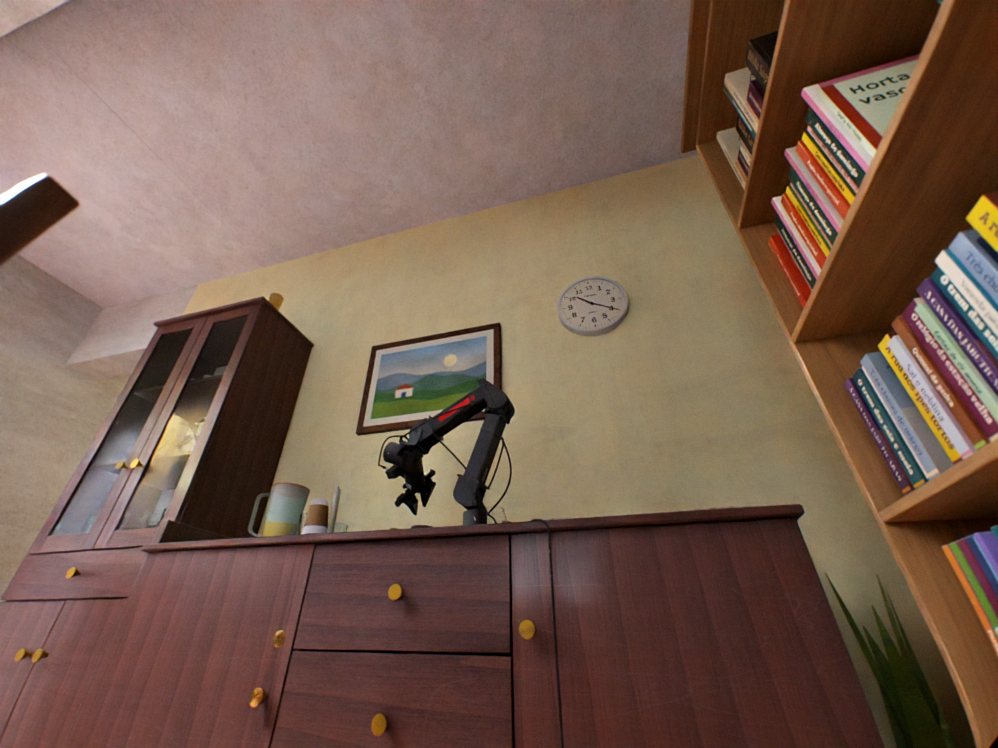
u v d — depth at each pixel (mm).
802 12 677
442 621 884
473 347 1835
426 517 1505
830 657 683
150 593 1139
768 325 1500
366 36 1719
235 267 2769
